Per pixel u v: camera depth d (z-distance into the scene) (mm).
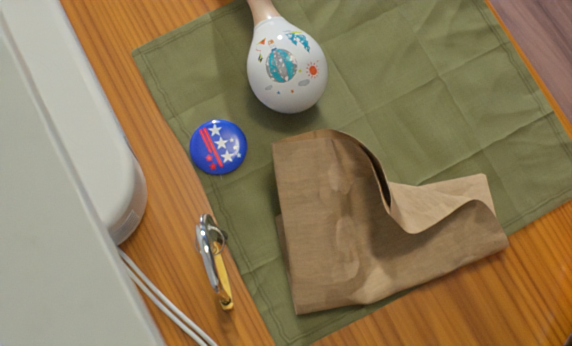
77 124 515
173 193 575
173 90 595
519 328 553
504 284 562
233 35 607
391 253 557
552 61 1414
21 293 189
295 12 614
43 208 195
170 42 605
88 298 189
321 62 552
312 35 609
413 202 552
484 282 562
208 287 557
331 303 539
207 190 575
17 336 186
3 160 198
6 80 203
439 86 599
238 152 577
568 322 555
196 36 607
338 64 603
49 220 194
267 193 575
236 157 576
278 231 566
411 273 545
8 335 186
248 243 565
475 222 547
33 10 537
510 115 595
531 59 1414
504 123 593
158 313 551
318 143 533
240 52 602
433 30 613
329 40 608
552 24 1434
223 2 616
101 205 501
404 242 559
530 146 589
